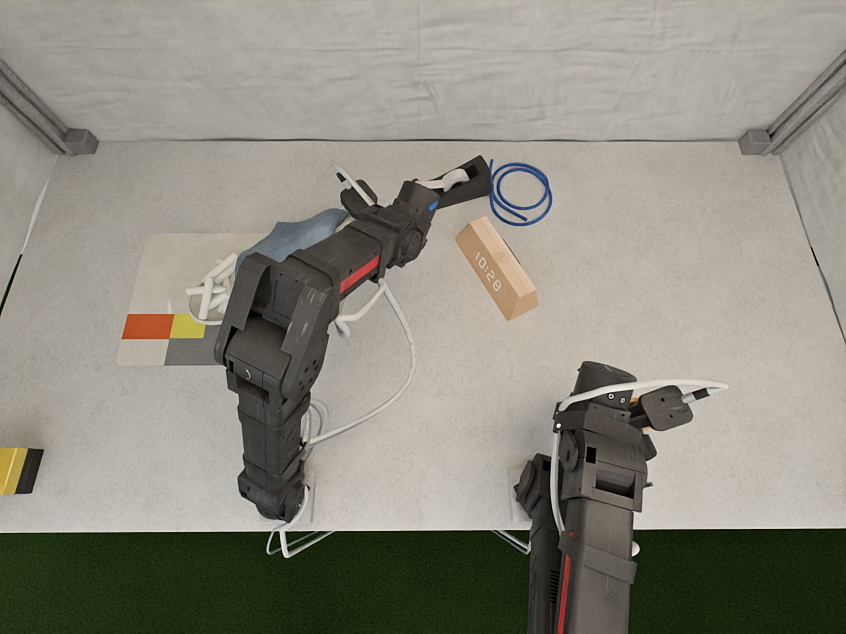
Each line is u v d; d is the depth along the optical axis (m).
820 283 0.844
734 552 1.379
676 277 0.846
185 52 0.768
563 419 0.498
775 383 0.774
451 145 0.956
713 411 0.756
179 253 0.856
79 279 0.837
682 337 0.803
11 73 0.792
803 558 1.374
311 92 0.845
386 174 0.928
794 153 0.917
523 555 1.373
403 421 0.747
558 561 0.502
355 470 0.719
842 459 0.729
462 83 0.828
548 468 0.588
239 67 0.793
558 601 0.415
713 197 0.912
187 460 0.723
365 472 0.718
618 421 0.480
